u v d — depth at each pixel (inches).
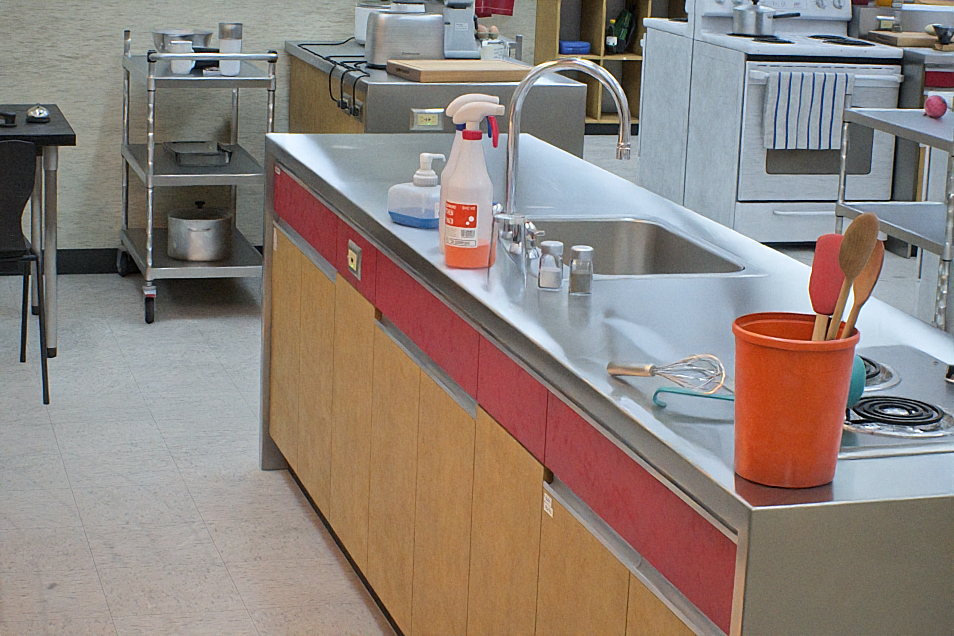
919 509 96.11
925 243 243.82
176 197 307.64
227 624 170.82
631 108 490.27
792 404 95.19
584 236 166.15
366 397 170.01
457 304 144.96
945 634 98.26
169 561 185.20
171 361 256.77
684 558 103.48
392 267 160.48
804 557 94.77
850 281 93.17
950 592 97.77
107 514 197.23
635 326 128.72
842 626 96.30
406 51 271.80
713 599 99.91
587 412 118.66
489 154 199.10
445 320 145.96
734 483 96.93
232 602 175.93
